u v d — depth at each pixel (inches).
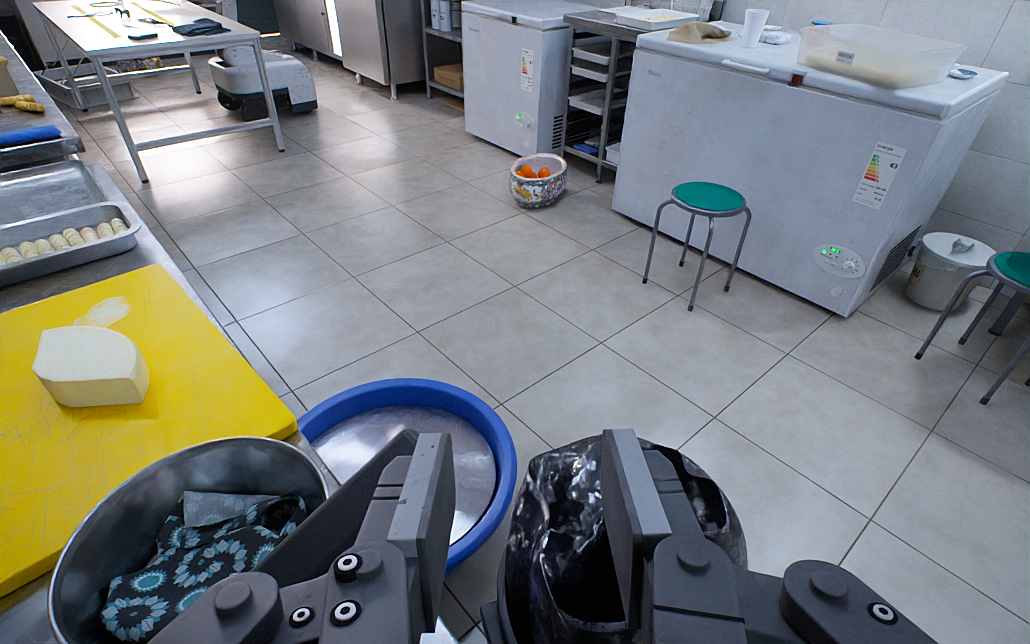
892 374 82.63
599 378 79.91
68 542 19.39
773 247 96.14
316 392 75.88
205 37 120.72
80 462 24.56
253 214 116.23
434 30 169.30
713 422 73.84
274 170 134.52
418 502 4.07
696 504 41.64
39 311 32.98
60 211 44.24
